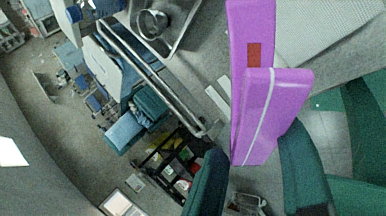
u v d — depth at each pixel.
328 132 0.722
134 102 1.958
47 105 2.403
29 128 2.082
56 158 2.361
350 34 0.064
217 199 0.103
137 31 0.243
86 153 2.652
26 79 2.200
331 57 0.089
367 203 0.117
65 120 2.553
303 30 0.085
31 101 2.234
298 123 0.053
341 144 0.670
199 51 0.223
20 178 1.087
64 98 2.591
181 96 1.861
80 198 2.235
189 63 0.260
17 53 2.098
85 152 2.647
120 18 0.275
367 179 0.171
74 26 0.291
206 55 0.220
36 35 2.139
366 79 0.366
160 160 3.264
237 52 0.065
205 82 0.270
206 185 0.101
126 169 2.936
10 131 1.381
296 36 0.094
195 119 0.306
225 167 0.124
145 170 1.642
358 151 0.239
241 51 0.064
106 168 2.773
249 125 0.059
